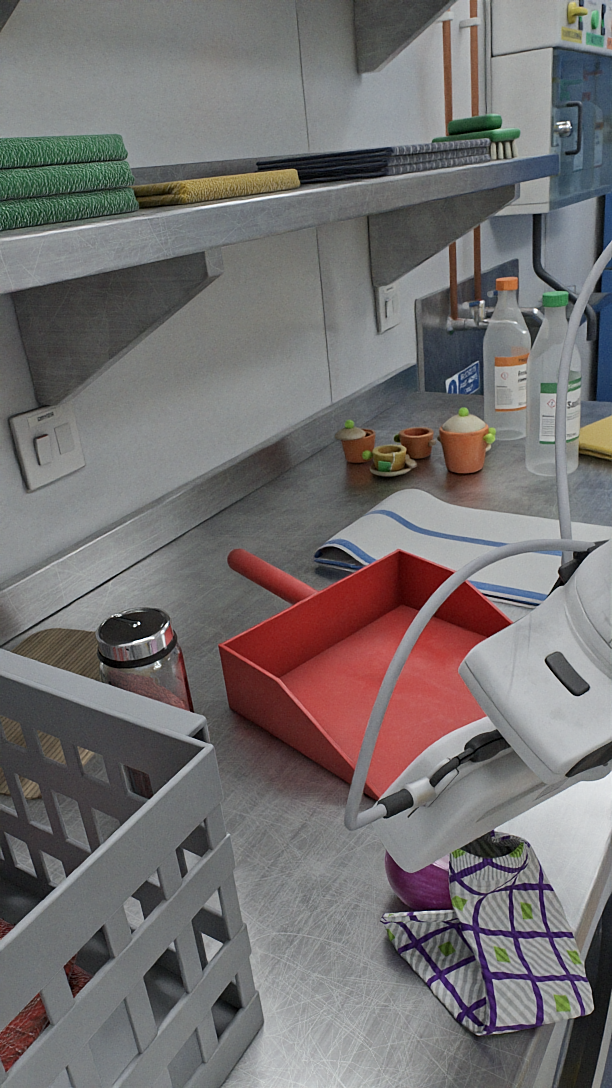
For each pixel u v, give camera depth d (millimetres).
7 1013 305
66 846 515
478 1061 444
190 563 1056
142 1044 380
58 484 975
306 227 796
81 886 329
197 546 1103
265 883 569
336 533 1096
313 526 1125
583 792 618
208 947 526
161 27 1009
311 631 808
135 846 354
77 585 991
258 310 1255
